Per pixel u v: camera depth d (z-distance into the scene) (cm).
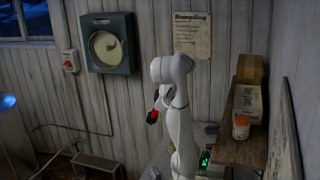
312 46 37.5
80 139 238.6
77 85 209.8
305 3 44.1
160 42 169.5
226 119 112.0
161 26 164.4
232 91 134.8
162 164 146.5
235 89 120.1
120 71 174.0
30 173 191.0
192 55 165.3
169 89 118.6
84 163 225.7
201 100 178.4
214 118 181.3
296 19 53.9
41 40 219.1
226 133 103.0
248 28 146.9
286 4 73.8
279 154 51.9
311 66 37.4
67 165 265.9
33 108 242.6
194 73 171.3
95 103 211.7
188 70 110.5
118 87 196.7
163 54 172.6
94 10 174.5
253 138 98.7
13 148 173.1
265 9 139.2
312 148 31.9
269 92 119.8
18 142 178.3
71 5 178.6
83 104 216.9
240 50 154.6
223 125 108.1
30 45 208.1
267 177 67.9
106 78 196.7
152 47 172.9
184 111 88.4
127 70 171.8
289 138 42.7
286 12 72.9
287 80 62.9
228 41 154.1
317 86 33.0
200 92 176.0
